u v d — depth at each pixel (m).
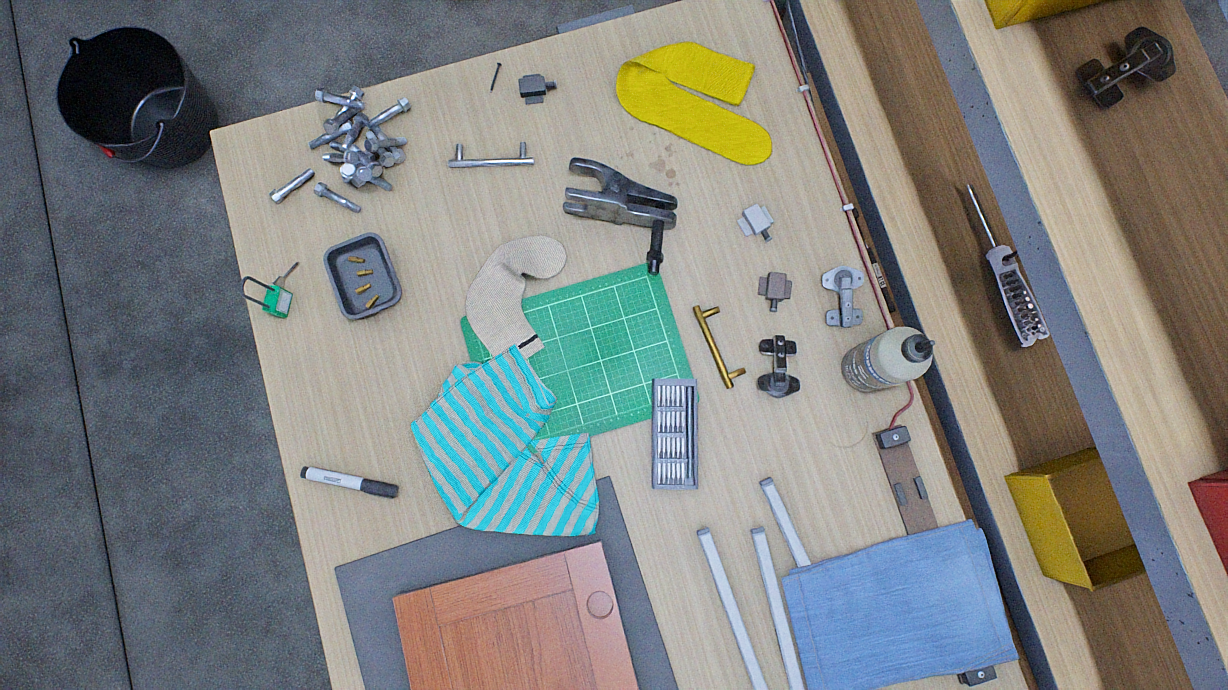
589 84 1.096
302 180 1.061
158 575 1.829
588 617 0.947
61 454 1.879
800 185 1.069
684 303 1.040
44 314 1.941
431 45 2.066
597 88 1.095
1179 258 0.698
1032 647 0.969
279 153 1.079
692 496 0.995
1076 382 0.724
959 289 1.021
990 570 0.977
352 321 1.037
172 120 1.794
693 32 1.110
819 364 1.025
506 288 1.038
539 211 1.063
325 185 1.054
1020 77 0.729
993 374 1.002
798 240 1.055
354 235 1.058
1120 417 0.676
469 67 1.101
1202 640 0.655
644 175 1.072
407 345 1.031
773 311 1.030
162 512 1.854
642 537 0.987
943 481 0.998
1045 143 0.718
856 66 1.078
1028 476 0.922
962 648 0.935
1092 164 0.714
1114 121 0.721
